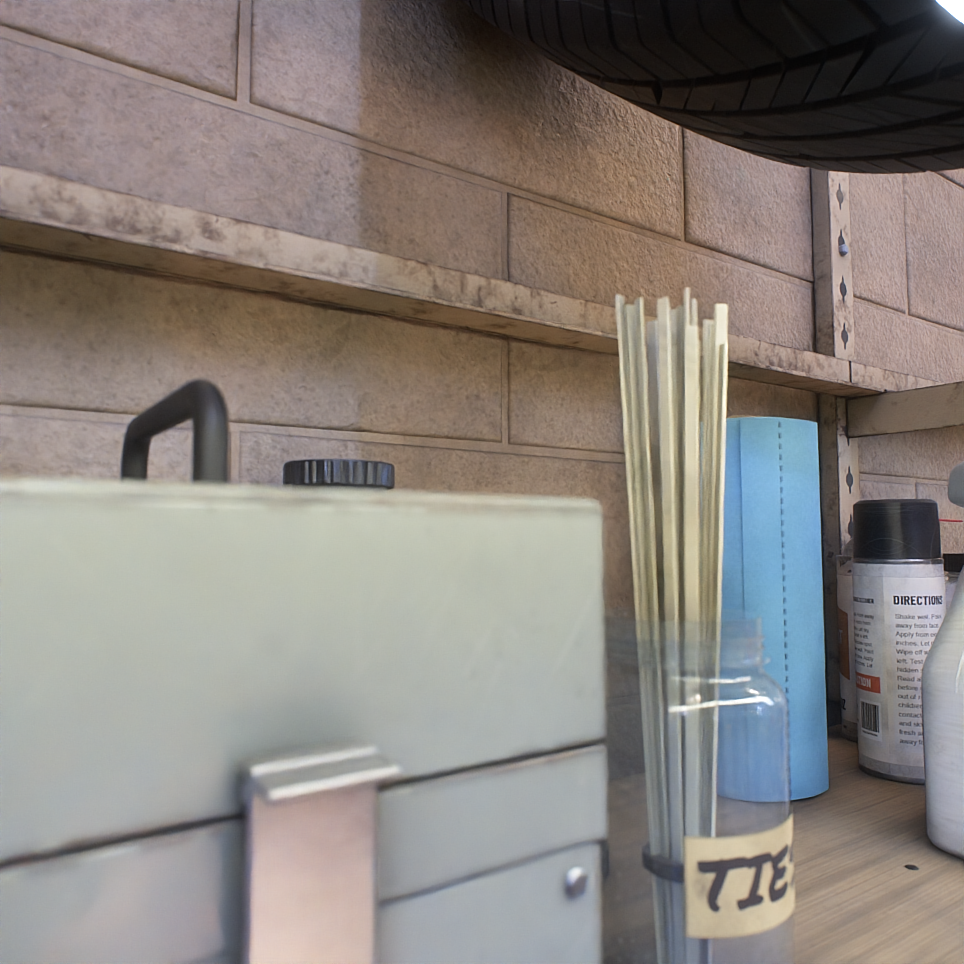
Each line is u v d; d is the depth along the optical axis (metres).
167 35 0.458
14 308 0.405
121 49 0.443
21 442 0.403
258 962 0.140
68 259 0.421
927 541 0.606
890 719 0.603
